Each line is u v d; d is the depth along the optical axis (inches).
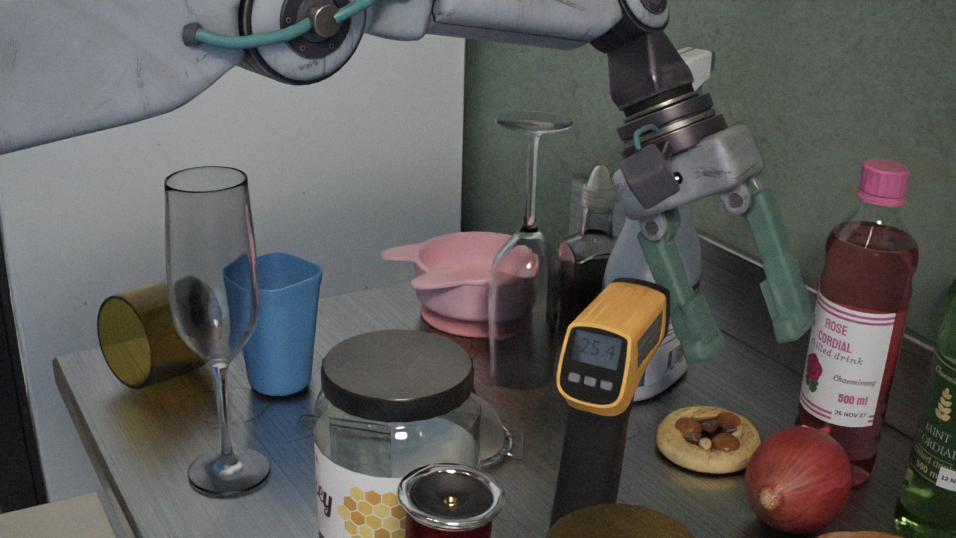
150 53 17.54
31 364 41.79
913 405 30.27
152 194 42.14
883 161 25.99
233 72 42.14
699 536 26.24
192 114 41.85
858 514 27.03
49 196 39.85
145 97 17.76
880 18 29.37
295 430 30.61
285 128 44.26
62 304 41.66
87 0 16.51
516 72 46.58
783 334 24.69
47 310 41.40
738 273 36.03
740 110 35.21
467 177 52.04
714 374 34.32
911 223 29.87
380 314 38.04
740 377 34.15
